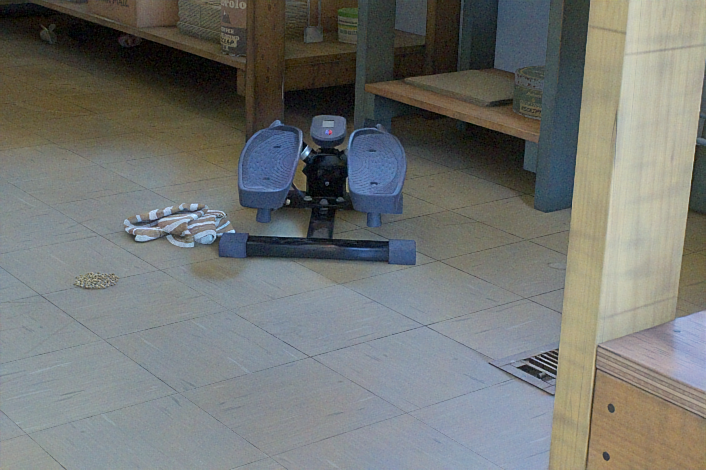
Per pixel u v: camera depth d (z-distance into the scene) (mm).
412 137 3303
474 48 3321
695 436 887
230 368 1922
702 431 881
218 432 1726
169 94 3689
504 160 3116
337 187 2711
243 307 2155
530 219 2672
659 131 924
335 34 3552
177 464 1639
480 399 1849
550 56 2630
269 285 2257
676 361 920
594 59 903
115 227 2534
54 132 3231
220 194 2769
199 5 3390
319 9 3412
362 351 1998
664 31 898
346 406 1813
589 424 968
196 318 2103
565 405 983
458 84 3092
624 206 923
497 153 3177
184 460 1650
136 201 2701
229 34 3193
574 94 2670
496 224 2632
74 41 4435
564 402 984
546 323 2132
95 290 2207
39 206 2646
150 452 1667
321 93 3769
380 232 2558
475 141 3285
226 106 3568
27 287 2210
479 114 2858
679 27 906
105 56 4198
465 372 1936
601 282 933
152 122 3364
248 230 2543
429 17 3418
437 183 2906
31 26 4693
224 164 2999
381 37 3125
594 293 940
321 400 1829
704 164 2714
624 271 943
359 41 3120
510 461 1676
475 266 2386
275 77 3139
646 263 956
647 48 892
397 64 3413
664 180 943
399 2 3650
